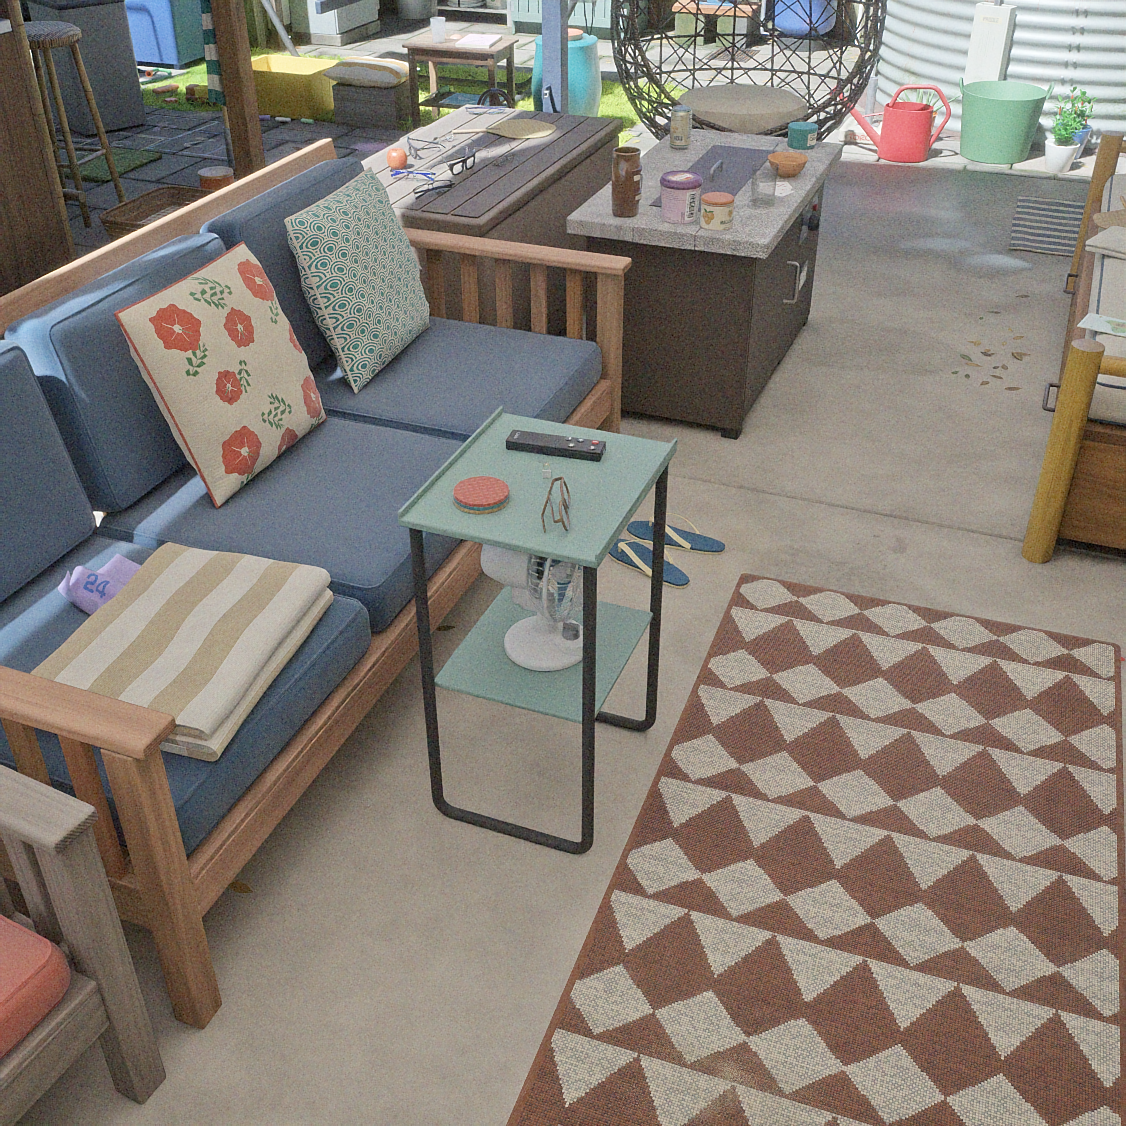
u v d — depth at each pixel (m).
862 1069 1.895
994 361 4.025
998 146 5.792
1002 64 5.956
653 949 2.082
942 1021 1.965
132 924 2.135
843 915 2.141
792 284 3.870
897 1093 1.861
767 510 3.261
